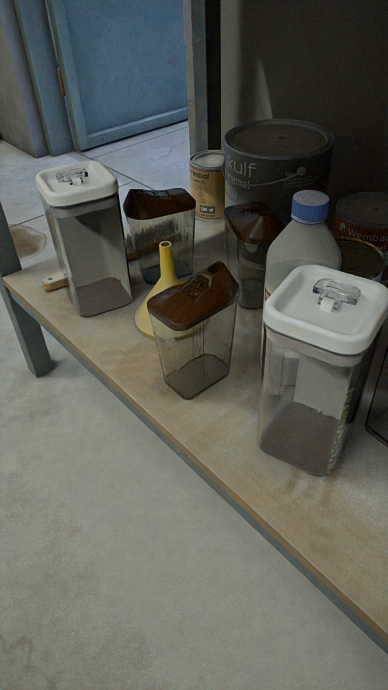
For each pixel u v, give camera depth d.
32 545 0.749
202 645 0.640
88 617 0.670
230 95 1.026
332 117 0.872
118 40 1.843
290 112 0.934
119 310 0.767
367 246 0.658
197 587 0.694
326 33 0.810
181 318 0.537
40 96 1.774
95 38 1.787
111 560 0.727
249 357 0.678
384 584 0.449
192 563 0.720
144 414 0.623
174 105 2.135
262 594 0.684
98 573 0.714
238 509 0.550
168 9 1.906
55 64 1.755
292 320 0.420
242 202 0.778
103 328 0.736
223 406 0.614
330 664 0.619
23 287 0.823
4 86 1.825
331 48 0.815
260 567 0.712
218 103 0.980
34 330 0.950
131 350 0.697
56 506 0.796
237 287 0.574
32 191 1.692
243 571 0.708
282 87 0.921
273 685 0.604
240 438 0.576
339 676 0.609
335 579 0.454
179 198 0.747
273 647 0.635
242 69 0.972
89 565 0.723
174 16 1.935
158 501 0.796
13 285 0.829
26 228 1.497
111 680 0.614
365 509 0.504
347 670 0.613
